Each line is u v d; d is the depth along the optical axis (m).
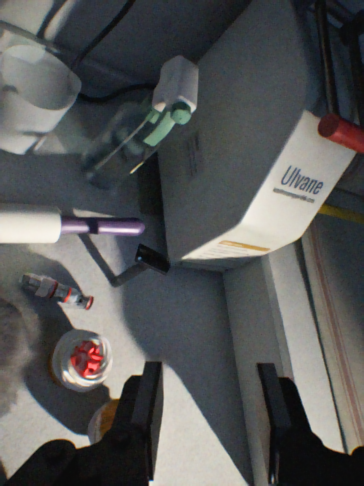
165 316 0.588
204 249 0.560
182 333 0.594
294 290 0.610
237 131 0.525
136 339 0.548
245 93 0.524
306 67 0.452
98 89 0.674
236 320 0.640
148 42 0.620
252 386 0.597
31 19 0.568
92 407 0.484
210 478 0.538
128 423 0.140
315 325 0.608
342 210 0.681
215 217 0.536
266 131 0.484
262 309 0.601
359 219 0.709
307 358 0.572
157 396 0.151
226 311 0.659
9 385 0.398
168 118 0.456
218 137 0.555
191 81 0.449
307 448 0.122
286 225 0.536
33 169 0.553
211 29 0.612
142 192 0.643
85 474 0.121
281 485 0.105
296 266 0.634
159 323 0.578
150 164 0.675
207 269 0.644
